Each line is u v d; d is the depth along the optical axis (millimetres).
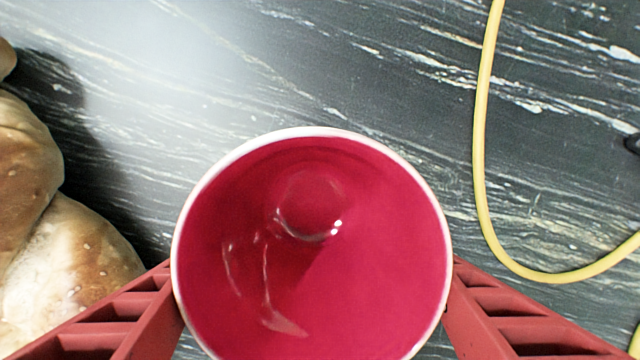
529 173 189
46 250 147
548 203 191
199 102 179
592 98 184
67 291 142
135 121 180
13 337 148
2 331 147
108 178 184
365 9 175
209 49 176
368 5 175
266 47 176
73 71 176
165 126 181
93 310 79
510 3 176
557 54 180
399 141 185
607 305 201
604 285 199
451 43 178
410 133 184
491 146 186
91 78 177
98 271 150
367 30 176
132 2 172
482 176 182
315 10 174
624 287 200
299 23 175
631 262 197
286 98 180
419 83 181
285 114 181
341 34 176
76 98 178
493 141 186
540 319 76
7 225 130
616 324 203
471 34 178
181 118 180
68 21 173
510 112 184
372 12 175
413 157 186
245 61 177
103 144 181
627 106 185
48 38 173
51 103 178
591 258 197
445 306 94
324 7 174
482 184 183
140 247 190
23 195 135
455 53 179
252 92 179
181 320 94
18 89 177
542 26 178
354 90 180
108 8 172
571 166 189
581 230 194
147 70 177
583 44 180
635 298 201
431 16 176
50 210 153
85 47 174
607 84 183
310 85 180
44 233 148
